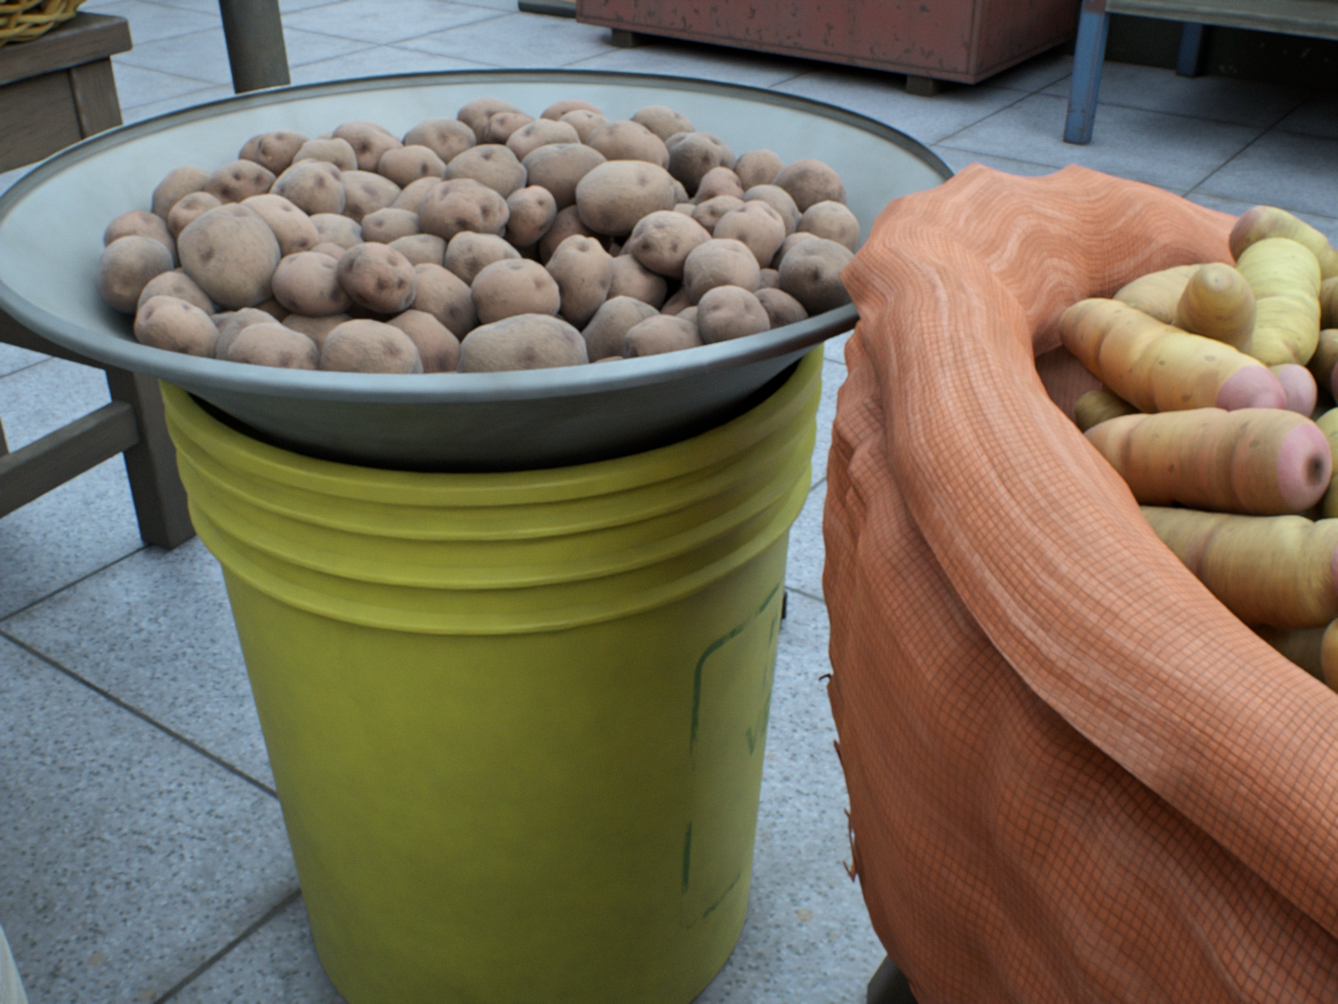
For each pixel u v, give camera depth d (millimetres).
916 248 402
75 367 1481
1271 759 265
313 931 774
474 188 610
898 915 376
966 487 311
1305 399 404
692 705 642
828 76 2584
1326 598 312
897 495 357
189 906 828
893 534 346
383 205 667
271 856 863
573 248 567
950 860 343
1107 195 499
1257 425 336
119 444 1099
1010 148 2183
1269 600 319
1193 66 2567
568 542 559
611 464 545
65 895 835
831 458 401
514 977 694
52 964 790
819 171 664
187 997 771
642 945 708
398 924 688
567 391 453
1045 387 487
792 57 2715
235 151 740
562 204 647
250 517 587
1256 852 267
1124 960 301
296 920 819
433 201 611
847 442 384
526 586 558
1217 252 526
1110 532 298
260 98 765
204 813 896
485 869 653
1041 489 306
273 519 577
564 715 607
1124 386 399
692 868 704
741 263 560
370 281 534
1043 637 290
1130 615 284
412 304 557
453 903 667
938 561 337
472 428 498
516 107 764
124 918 820
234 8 929
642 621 596
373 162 694
